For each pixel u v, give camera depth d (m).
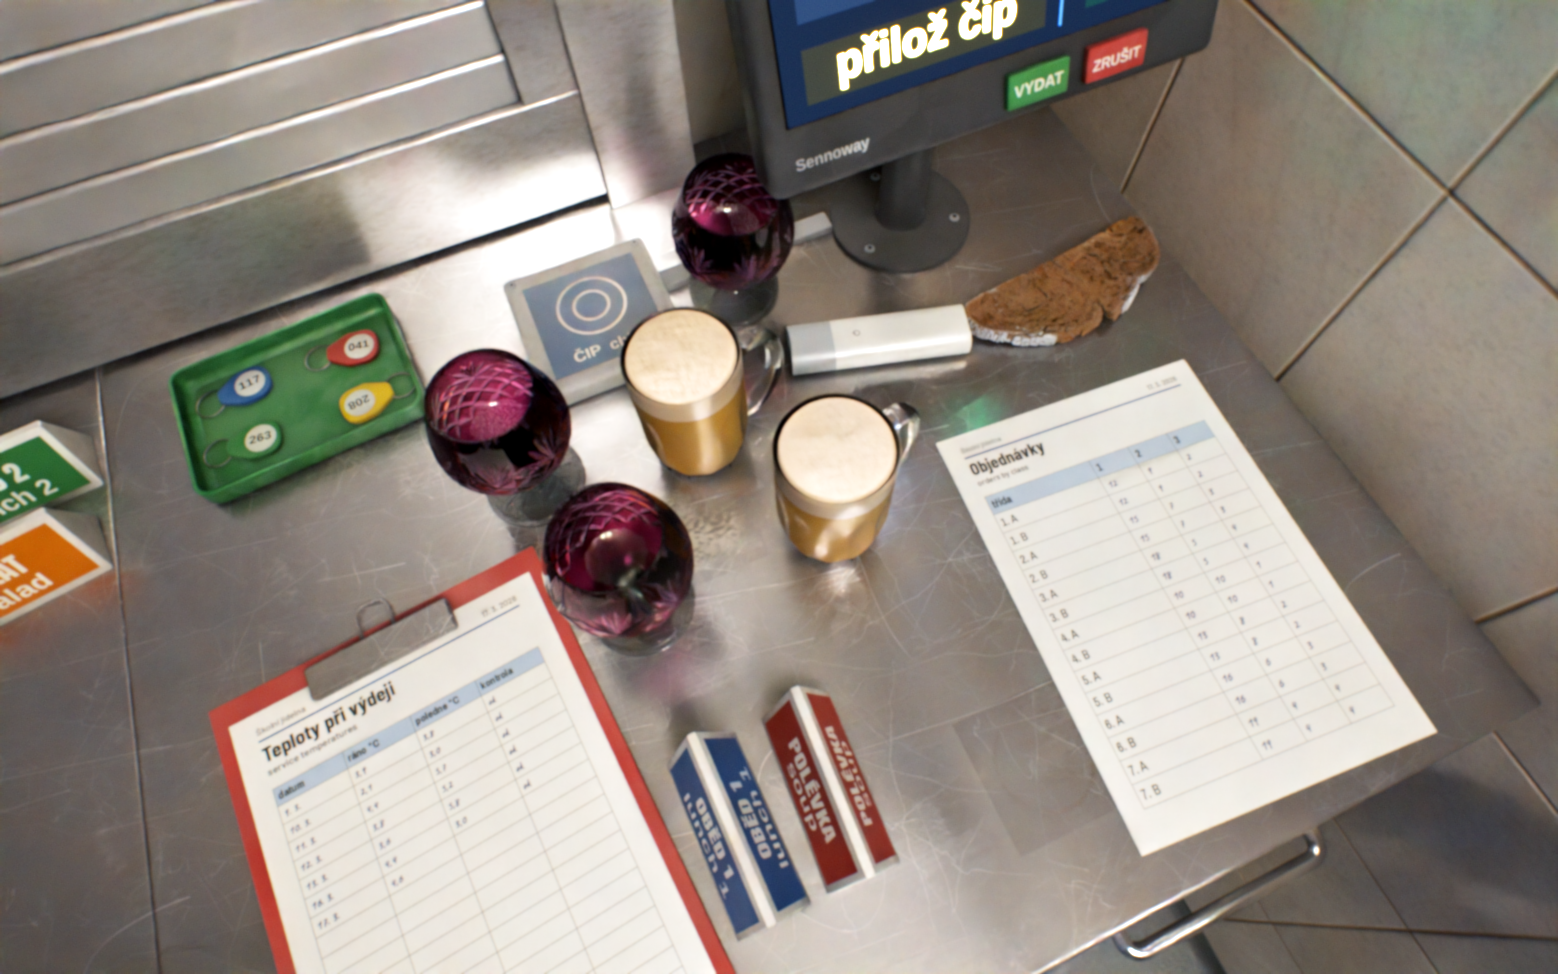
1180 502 0.632
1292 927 0.995
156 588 0.622
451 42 0.604
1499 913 0.688
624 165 0.734
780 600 0.607
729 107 0.802
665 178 0.765
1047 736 0.563
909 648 0.590
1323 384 0.652
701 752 0.508
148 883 0.537
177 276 0.662
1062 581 0.607
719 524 0.634
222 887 0.534
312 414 0.679
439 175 0.684
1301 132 0.587
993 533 0.625
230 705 0.581
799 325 0.683
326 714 0.576
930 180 0.768
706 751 0.512
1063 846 0.534
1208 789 0.545
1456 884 0.721
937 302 0.717
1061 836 0.536
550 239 0.756
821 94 0.484
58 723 0.581
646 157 0.736
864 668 0.585
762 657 0.590
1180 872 0.526
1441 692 0.569
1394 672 0.575
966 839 0.537
